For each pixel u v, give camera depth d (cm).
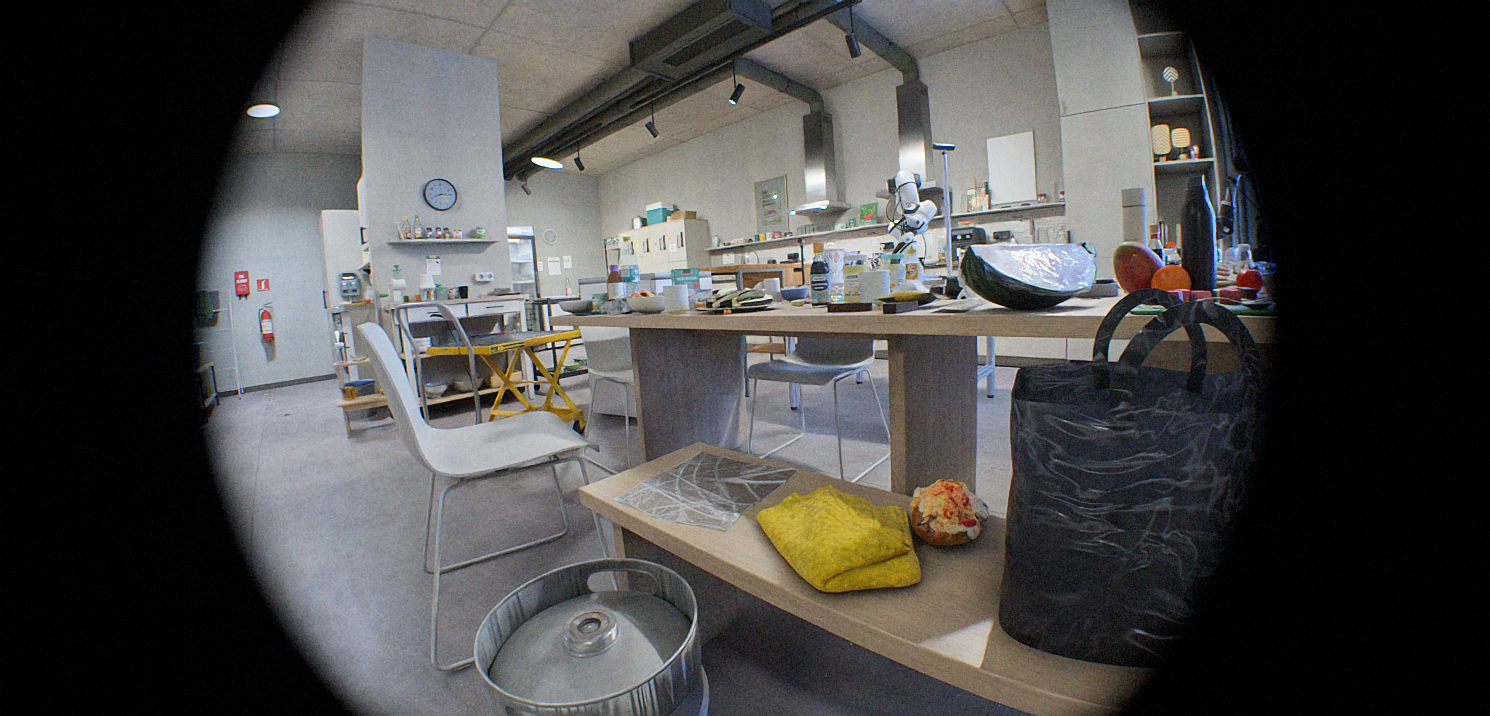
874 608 54.0
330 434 303.6
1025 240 409.0
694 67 402.1
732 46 368.4
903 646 48.3
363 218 410.7
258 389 501.6
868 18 370.8
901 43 416.3
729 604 112.5
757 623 113.4
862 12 361.2
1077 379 55.9
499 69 409.2
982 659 43.8
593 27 358.3
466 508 186.1
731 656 102.7
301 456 255.1
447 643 107.0
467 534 164.2
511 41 363.3
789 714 85.5
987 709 80.3
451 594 127.8
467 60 372.7
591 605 70.8
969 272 88.9
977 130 423.8
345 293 514.0
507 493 200.4
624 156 742.0
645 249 711.1
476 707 87.3
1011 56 392.6
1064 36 315.7
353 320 370.7
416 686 91.4
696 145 676.0
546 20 339.5
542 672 56.5
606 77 454.1
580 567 76.4
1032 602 43.9
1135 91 290.9
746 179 621.0
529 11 324.0
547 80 445.7
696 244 664.0
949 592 55.2
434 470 98.8
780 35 337.1
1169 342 151.0
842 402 315.4
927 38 406.3
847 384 366.9
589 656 58.7
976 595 54.0
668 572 73.5
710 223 676.3
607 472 219.8
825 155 515.1
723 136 638.9
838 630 54.1
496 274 402.0
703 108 561.7
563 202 811.3
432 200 359.1
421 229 348.3
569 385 438.4
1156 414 36.1
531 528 168.3
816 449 231.9
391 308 316.2
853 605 54.9
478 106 382.9
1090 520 39.9
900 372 117.5
